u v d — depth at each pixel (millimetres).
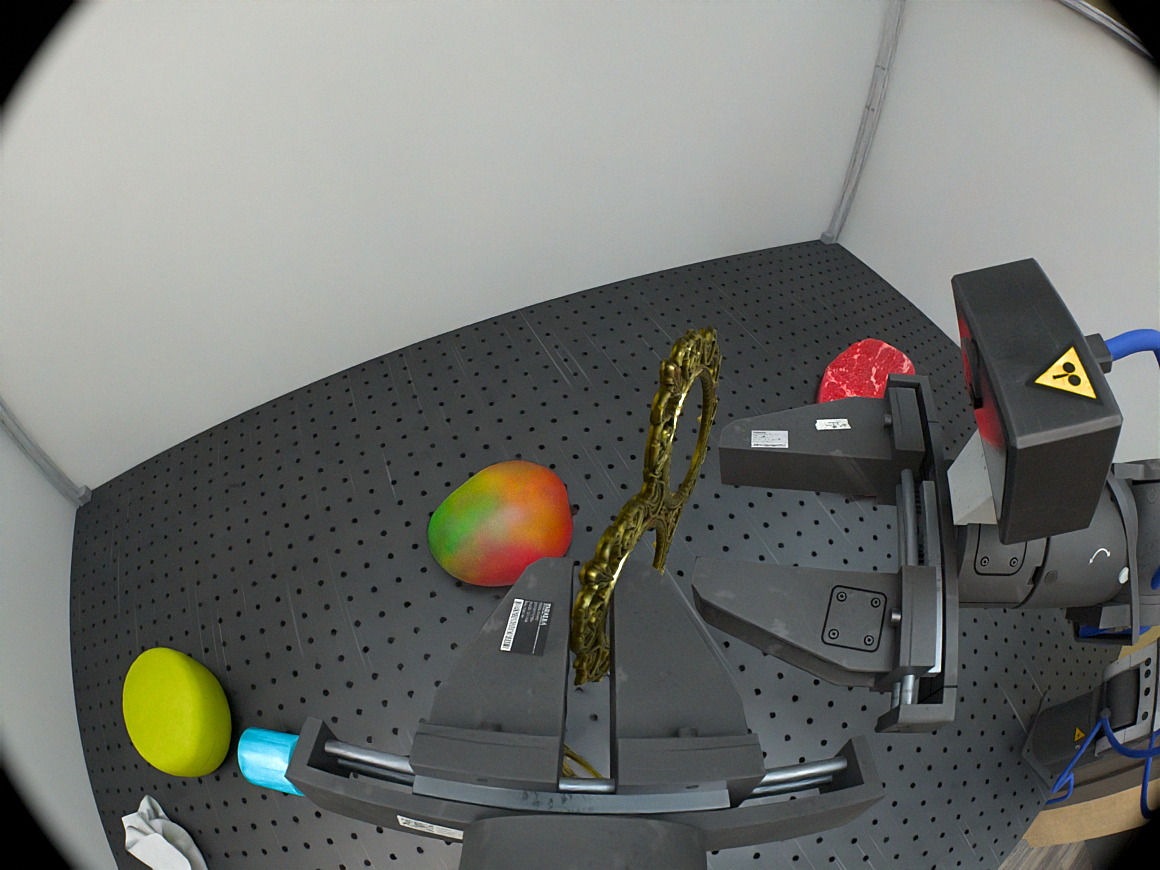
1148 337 67
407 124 381
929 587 125
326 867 235
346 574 404
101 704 262
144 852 150
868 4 428
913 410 170
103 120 184
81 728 230
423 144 406
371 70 320
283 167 345
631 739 99
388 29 296
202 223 331
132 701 229
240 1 195
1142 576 91
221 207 334
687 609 403
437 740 95
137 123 215
